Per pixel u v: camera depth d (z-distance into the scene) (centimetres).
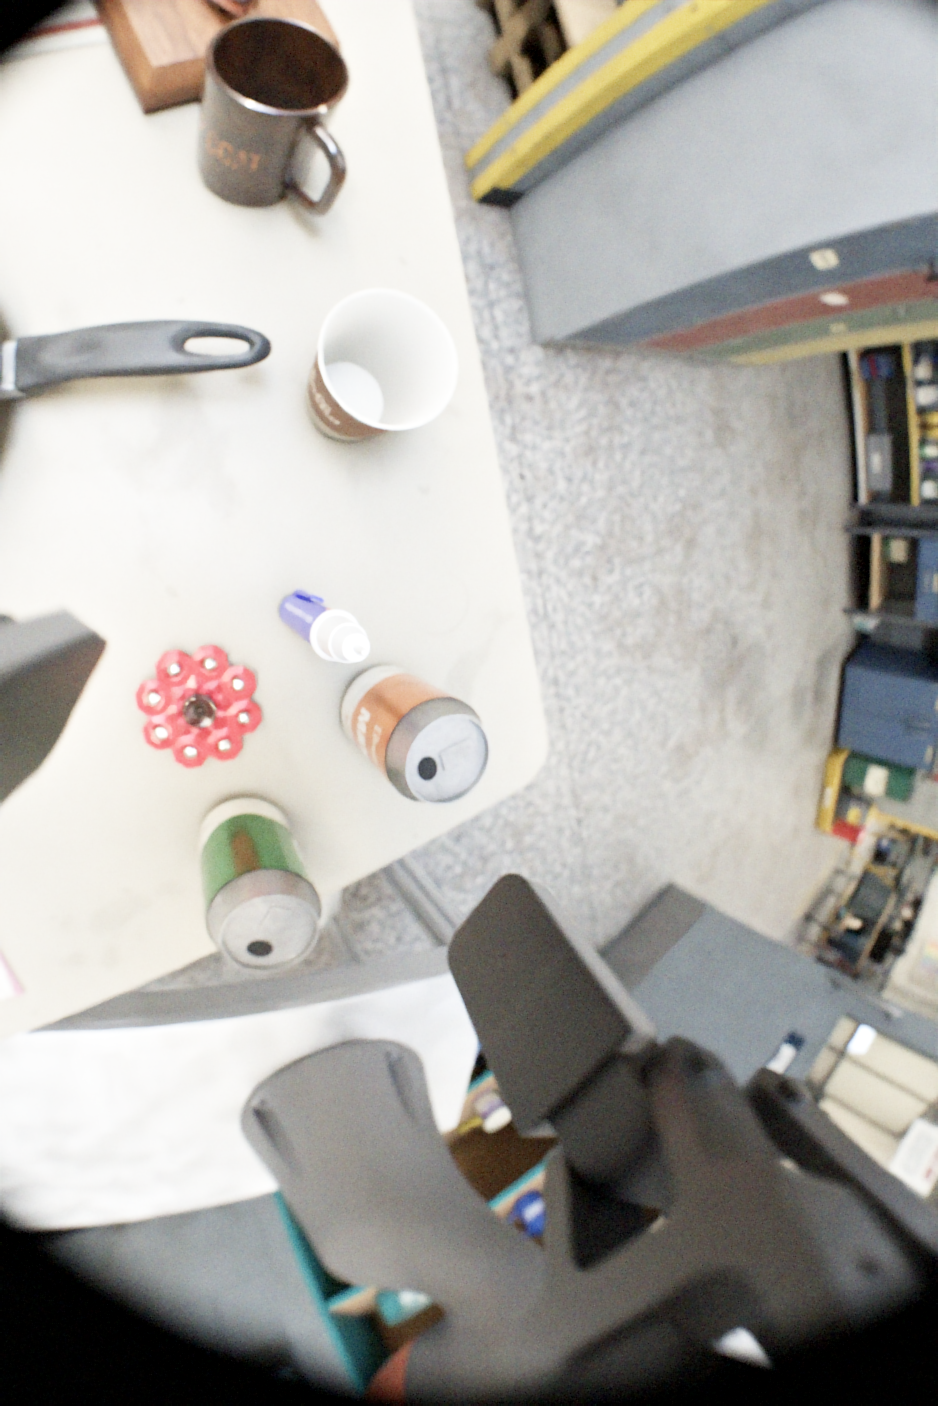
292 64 16.5
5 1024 18.9
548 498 134.4
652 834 197.2
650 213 80.5
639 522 159.1
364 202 27.2
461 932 7.7
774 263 70.7
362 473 31.8
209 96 14.1
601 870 179.5
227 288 23.7
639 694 173.5
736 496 195.8
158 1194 28.0
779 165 57.1
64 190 15.7
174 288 21.8
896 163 43.4
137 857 25.7
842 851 487.5
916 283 73.7
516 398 122.5
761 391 200.6
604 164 82.1
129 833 25.3
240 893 20.6
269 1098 34.4
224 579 27.5
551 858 160.1
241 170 19.1
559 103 71.0
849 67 39.1
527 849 152.2
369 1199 26.5
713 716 210.7
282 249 25.0
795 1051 124.8
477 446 36.8
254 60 15.4
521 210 105.8
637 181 78.7
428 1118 38.2
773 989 150.0
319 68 16.8
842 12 33.7
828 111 46.0
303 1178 28.3
